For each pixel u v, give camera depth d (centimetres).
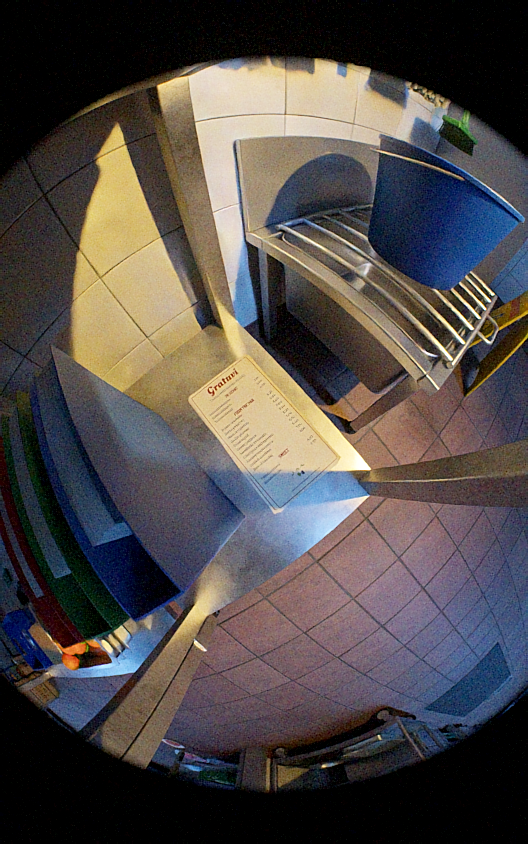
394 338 29.7
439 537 61.9
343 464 44.3
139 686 10.8
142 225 22.9
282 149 19.4
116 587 11.5
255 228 36.1
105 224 18.2
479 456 15.3
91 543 12.6
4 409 19.8
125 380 50.1
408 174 13.6
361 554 62.0
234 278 48.1
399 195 18.3
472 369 77.7
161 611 38.6
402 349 29.4
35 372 26.7
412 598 56.7
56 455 14.3
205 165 18.5
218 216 30.2
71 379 17.2
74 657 20.9
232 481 43.7
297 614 57.3
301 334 80.2
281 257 35.8
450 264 23.8
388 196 20.2
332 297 34.1
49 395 15.7
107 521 13.1
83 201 12.0
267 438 44.9
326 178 29.7
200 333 51.7
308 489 43.2
